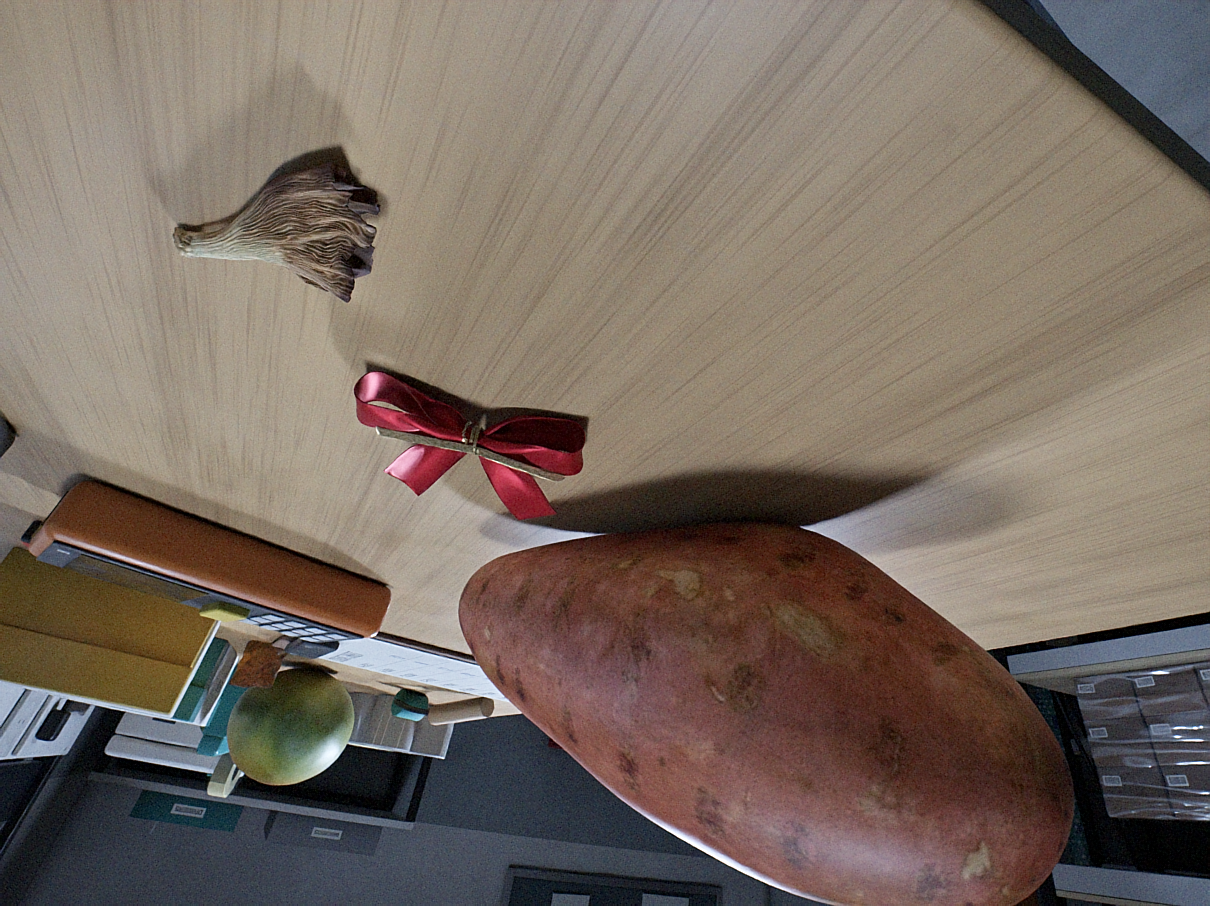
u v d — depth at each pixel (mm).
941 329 123
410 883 1918
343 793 1962
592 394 157
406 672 584
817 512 197
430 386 163
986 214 100
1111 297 111
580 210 110
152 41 93
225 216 122
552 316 134
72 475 265
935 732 133
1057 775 131
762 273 117
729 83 88
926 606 163
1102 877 1309
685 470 184
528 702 182
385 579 330
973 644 155
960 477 169
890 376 137
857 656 145
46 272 145
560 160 102
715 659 149
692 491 194
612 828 2285
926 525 196
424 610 379
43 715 853
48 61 97
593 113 94
